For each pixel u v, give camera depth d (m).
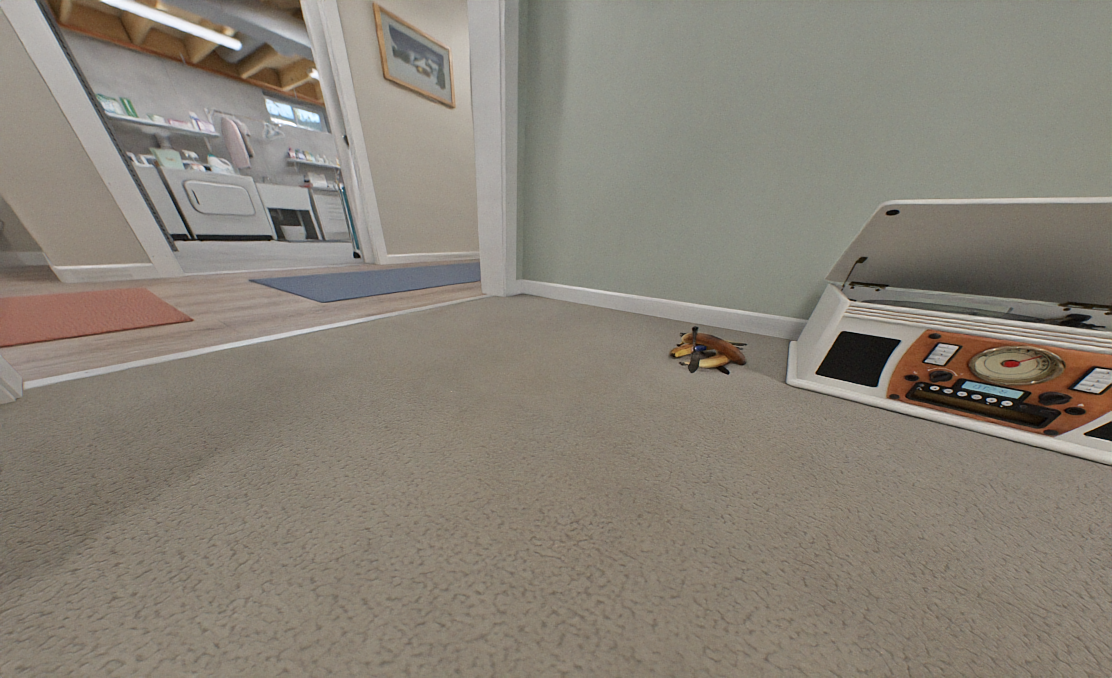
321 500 0.319
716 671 0.206
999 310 0.686
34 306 0.886
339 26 1.580
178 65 3.383
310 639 0.213
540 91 1.022
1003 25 0.554
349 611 0.229
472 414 0.477
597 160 1.012
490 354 0.707
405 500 0.323
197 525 0.287
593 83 0.932
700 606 0.242
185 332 0.756
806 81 0.704
